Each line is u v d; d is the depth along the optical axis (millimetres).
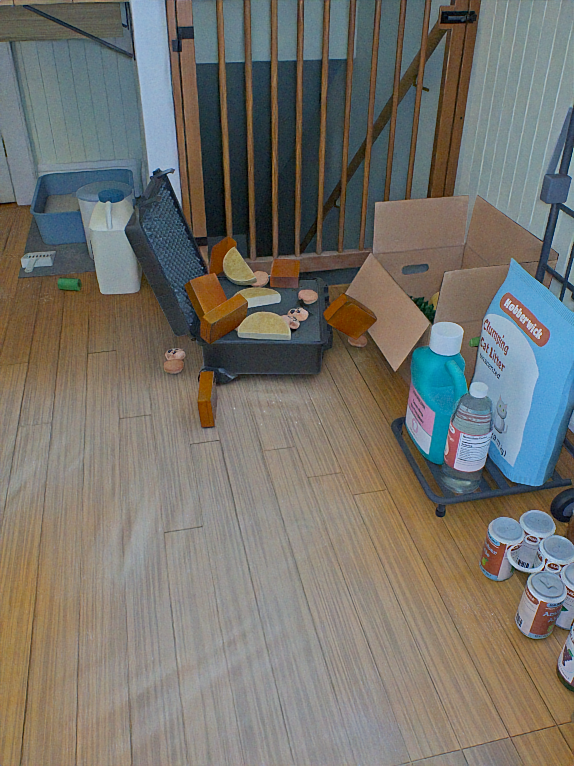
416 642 1178
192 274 1924
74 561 1324
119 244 2159
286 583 1284
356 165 2937
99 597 1254
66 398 1773
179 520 1416
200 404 1625
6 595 1254
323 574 1302
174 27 1738
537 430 1355
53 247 2575
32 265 2314
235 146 4102
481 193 2009
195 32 2748
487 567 1274
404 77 2274
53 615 1220
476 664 1143
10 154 2836
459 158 2122
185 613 1226
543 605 1120
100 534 1383
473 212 1975
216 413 1723
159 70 1807
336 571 1308
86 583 1280
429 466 1482
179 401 1764
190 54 1786
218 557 1335
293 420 1701
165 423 1687
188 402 1761
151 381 1839
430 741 1034
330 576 1298
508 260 1816
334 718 1065
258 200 5454
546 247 1454
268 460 1575
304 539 1375
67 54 2687
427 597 1257
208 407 1631
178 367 1862
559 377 1276
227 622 1211
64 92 2763
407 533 1389
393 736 1040
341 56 2928
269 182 4974
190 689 1104
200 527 1401
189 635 1188
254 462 1569
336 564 1322
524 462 1407
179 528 1398
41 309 2176
